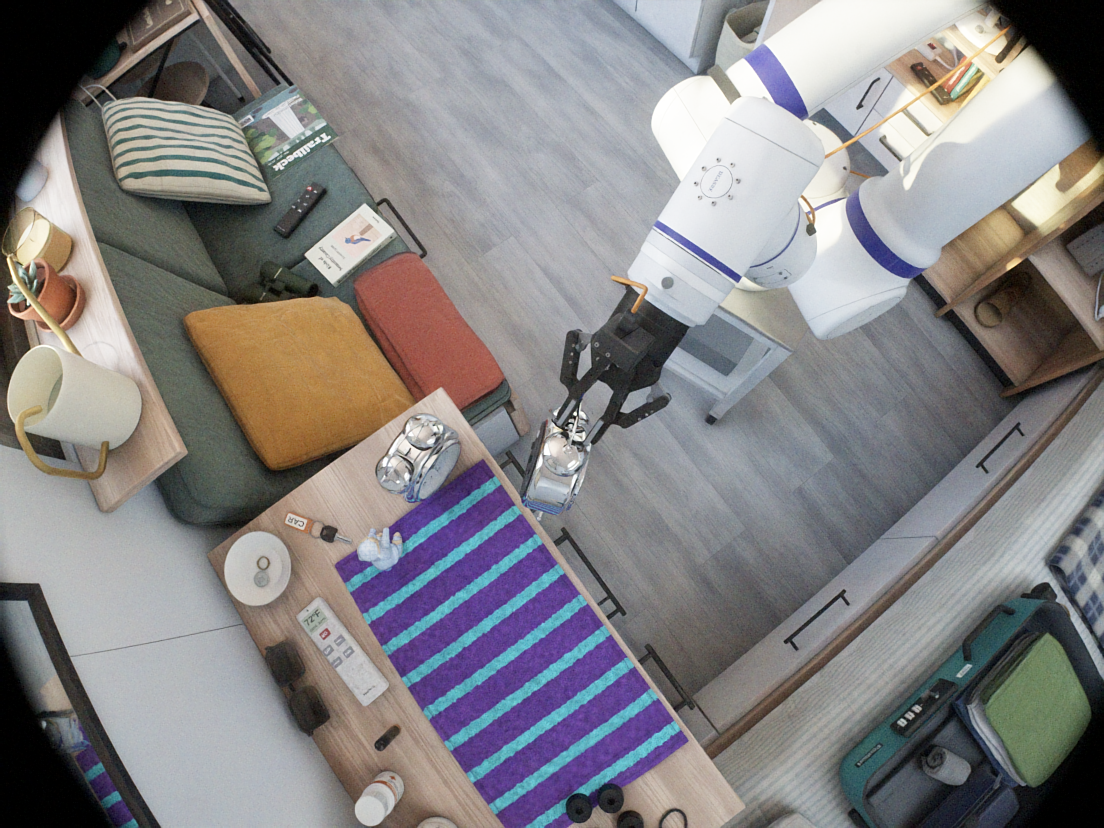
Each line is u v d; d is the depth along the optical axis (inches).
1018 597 36.94
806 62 19.78
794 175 16.88
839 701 36.96
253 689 26.21
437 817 26.68
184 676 22.33
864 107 63.36
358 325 45.32
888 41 18.72
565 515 61.47
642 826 26.24
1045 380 56.18
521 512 30.37
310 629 28.36
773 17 55.34
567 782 27.13
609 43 76.37
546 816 26.75
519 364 65.46
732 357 52.07
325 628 28.34
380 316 46.58
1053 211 59.21
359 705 28.20
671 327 19.73
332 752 27.65
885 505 61.23
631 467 62.57
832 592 53.63
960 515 47.94
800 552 60.25
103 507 23.56
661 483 62.13
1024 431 52.19
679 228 18.11
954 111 55.11
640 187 70.62
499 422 52.24
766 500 61.57
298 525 30.24
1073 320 62.00
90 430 21.87
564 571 29.65
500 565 29.60
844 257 28.98
